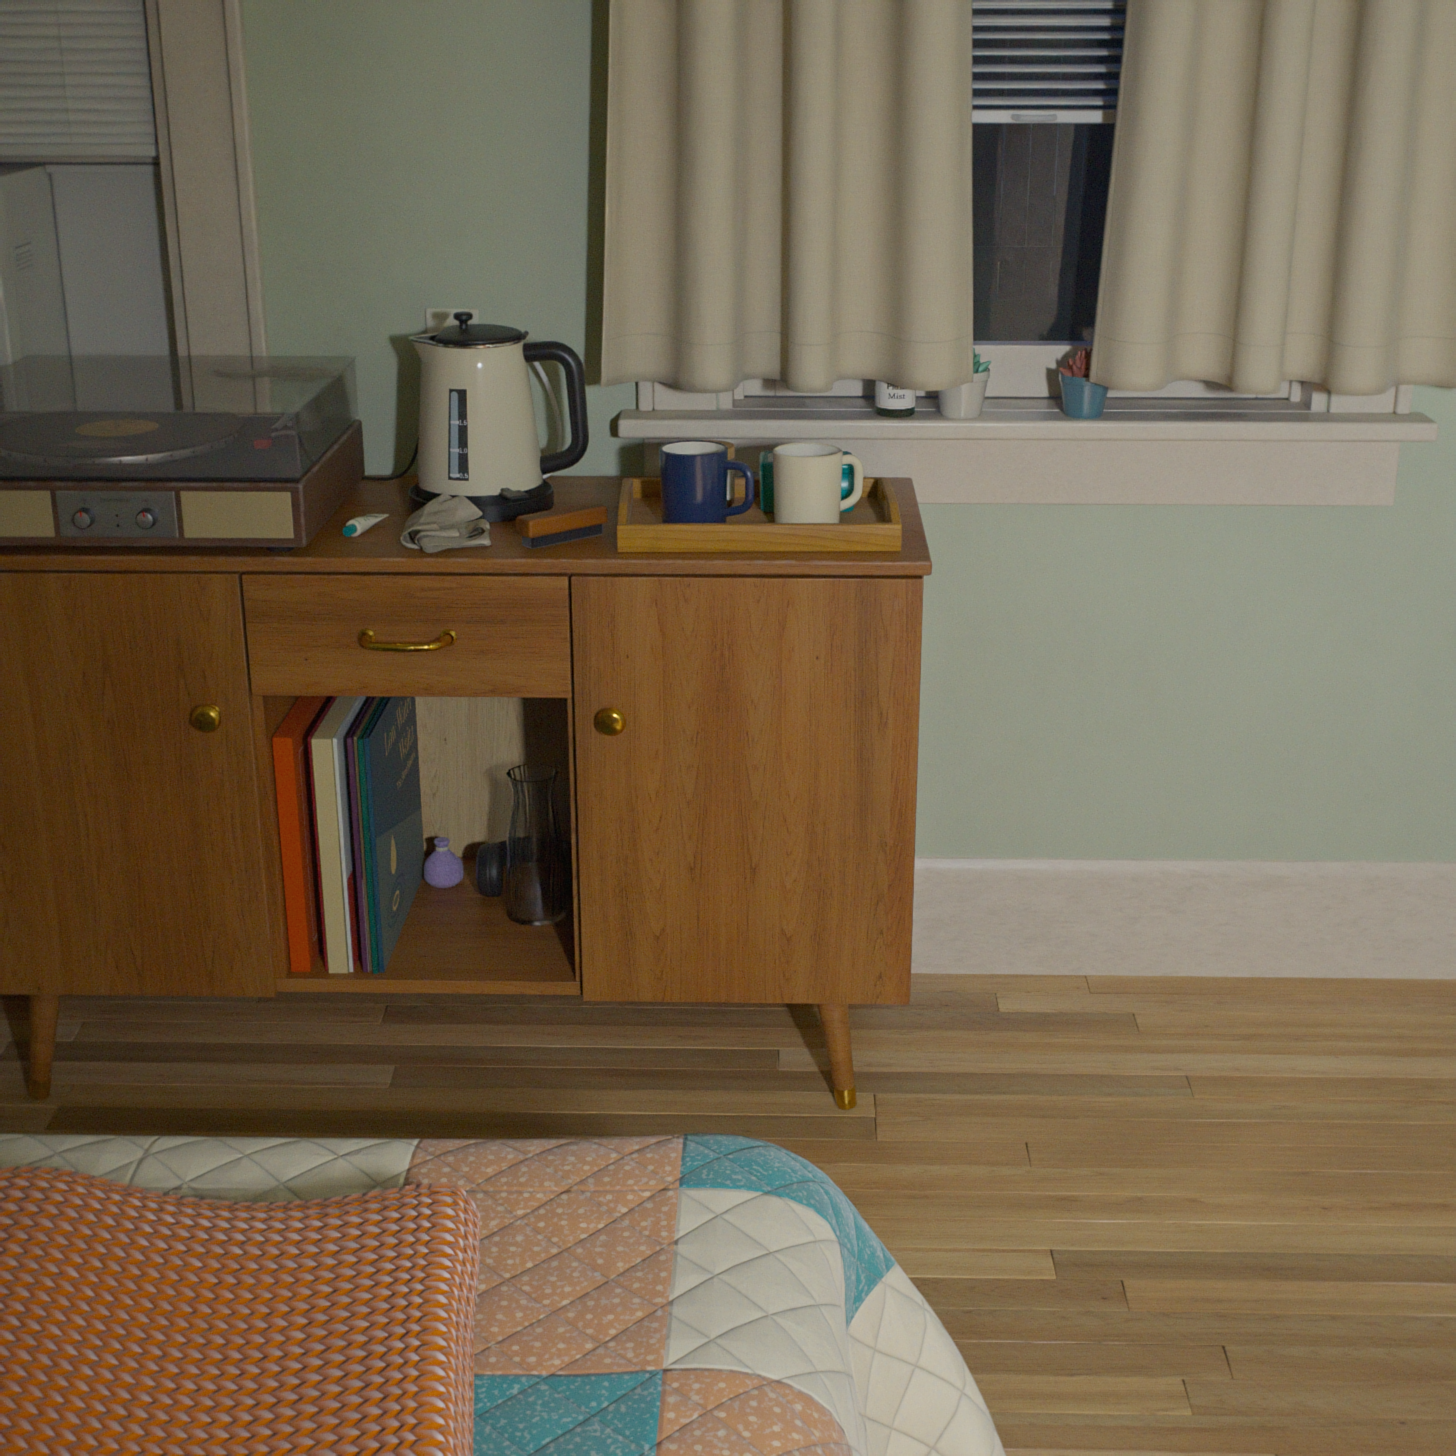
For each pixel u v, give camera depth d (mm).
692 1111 2678
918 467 2780
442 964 2654
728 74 2478
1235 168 2572
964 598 2859
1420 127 2540
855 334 2669
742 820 2504
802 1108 2685
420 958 2670
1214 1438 2085
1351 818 2956
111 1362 1127
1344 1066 2786
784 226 2609
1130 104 2515
